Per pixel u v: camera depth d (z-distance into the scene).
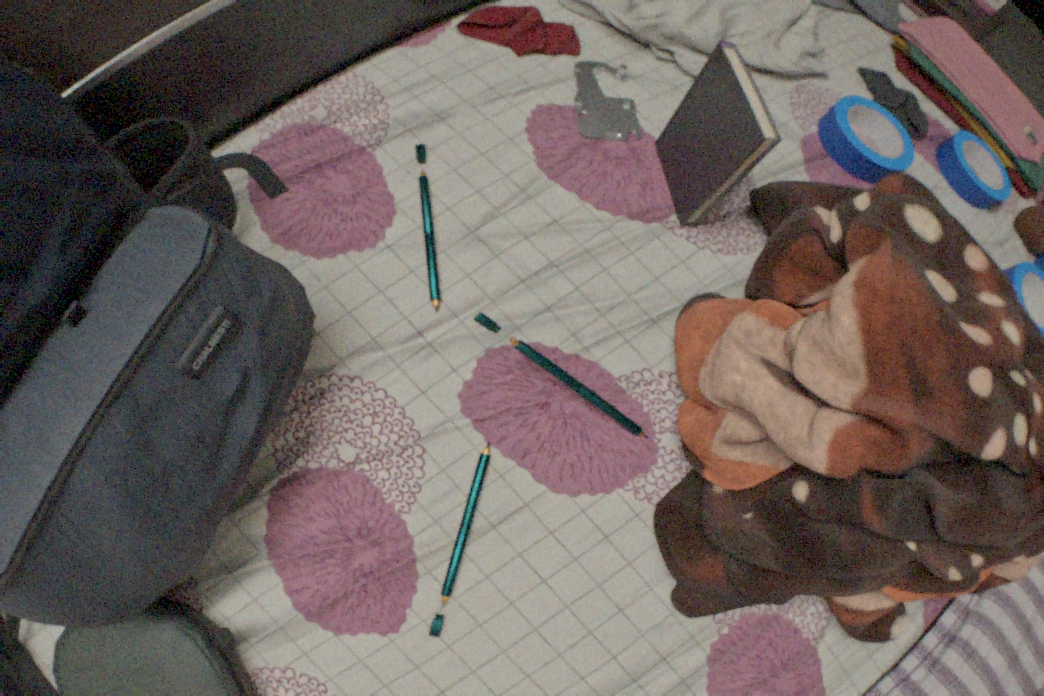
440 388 0.587
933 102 0.604
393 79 0.599
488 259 0.591
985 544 0.416
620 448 0.585
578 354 0.588
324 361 0.587
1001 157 0.573
